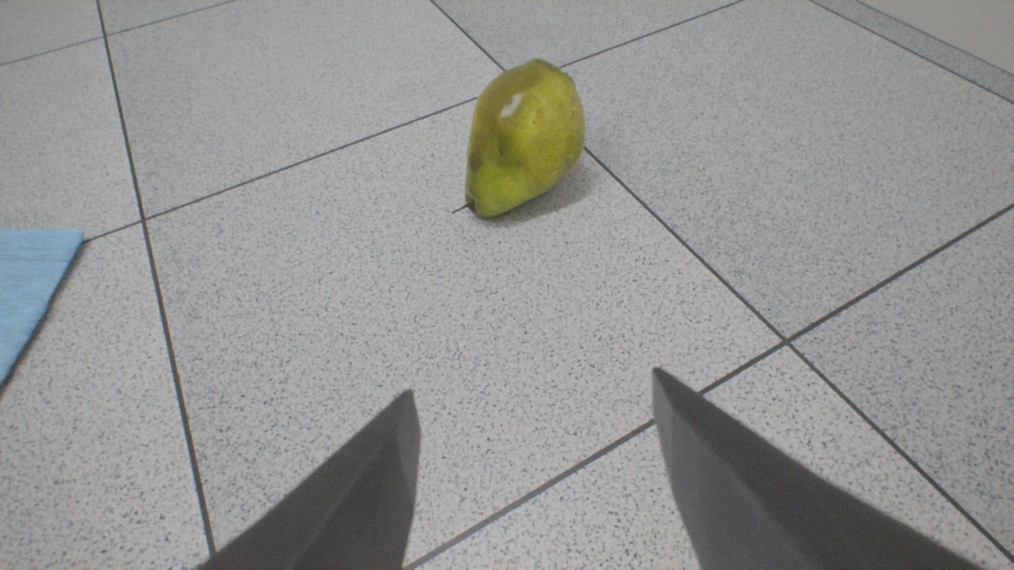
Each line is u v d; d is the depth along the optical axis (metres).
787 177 0.354
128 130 0.418
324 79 0.448
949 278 0.301
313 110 0.423
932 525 0.227
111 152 0.403
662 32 0.467
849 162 0.360
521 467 0.249
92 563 0.233
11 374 0.291
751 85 0.416
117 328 0.306
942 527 0.226
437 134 0.398
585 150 0.379
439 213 0.349
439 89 0.432
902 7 0.454
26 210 0.369
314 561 0.068
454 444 0.257
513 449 0.254
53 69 0.477
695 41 0.456
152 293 0.320
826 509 0.064
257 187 0.372
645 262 0.317
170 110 0.431
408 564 0.227
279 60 0.469
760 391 0.266
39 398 0.282
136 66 0.474
